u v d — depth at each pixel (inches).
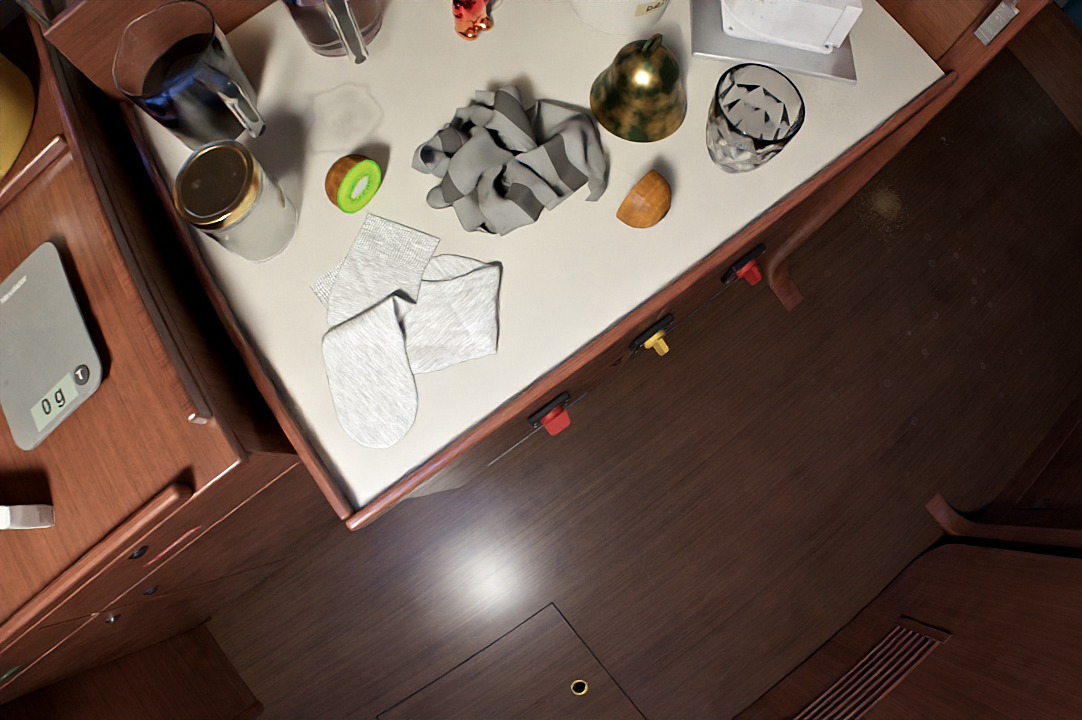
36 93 21.43
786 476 54.42
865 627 48.10
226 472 18.33
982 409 55.12
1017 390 55.39
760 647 51.45
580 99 24.42
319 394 22.30
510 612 52.56
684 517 53.93
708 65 24.72
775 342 56.78
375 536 53.95
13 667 21.11
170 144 24.48
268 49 25.29
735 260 36.01
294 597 52.87
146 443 18.47
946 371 55.95
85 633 24.84
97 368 18.25
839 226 58.93
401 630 52.30
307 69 24.99
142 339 19.15
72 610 20.35
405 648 51.97
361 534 53.98
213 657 49.57
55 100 20.04
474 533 53.94
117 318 19.31
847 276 57.92
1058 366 55.76
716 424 55.44
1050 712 24.46
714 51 24.49
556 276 23.01
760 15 23.41
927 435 54.79
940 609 41.46
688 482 54.51
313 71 24.95
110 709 33.39
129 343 19.13
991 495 53.39
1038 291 57.44
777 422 55.37
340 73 24.89
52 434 18.54
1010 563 38.75
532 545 53.68
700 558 53.20
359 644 52.04
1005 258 58.20
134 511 18.04
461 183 22.13
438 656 51.82
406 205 23.63
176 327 19.94
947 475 53.97
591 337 22.57
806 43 24.25
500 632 52.22
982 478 53.77
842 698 40.91
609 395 56.08
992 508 52.32
